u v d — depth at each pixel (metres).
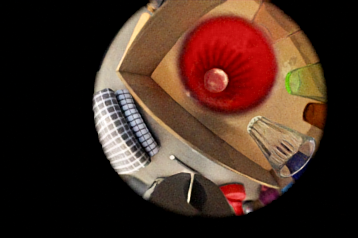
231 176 0.168
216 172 0.163
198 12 0.086
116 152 0.076
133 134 0.104
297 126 0.143
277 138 0.146
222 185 0.171
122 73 0.064
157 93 0.098
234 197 0.147
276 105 0.131
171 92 0.123
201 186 0.064
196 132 0.099
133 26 0.099
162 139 0.143
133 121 0.107
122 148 0.074
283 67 0.118
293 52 0.112
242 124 0.136
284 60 0.115
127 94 0.111
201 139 0.094
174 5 0.055
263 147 0.148
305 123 0.143
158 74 0.117
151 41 0.072
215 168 0.160
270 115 0.134
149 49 0.078
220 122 0.134
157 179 0.155
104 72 0.113
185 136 0.078
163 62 0.114
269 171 0.165
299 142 0.152
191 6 0.070
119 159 0.075
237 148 0.145
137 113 0.118
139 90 0.073
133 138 0.092
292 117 0.137
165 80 0.119
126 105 0.104
